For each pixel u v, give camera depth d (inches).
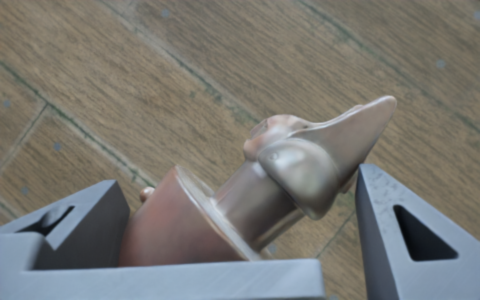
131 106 13.77
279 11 13.21
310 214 4.73
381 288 4.31
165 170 13.61
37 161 14.14
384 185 4.65
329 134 5.01
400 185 4.63
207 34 13.48
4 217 14.28
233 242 4.59
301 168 4.59
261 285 2.87
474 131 12.47
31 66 14.21
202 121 13.48
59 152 14.05
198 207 4.69
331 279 12.94
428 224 4.21
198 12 13.52
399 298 3.70
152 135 13.67
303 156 4.69
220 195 5.44
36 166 14.15
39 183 14.13
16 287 3.04
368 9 12.88
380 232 4.21
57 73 14.09
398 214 4.55
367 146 4.90
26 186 14.18
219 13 13.44
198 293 2.87
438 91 12.61
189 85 13.54
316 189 4.59
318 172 4.64
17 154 14.24
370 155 12.83
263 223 5.20
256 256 5.14
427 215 4.30
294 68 13.14
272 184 5.15
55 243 3.69
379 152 12.80
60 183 14.04
